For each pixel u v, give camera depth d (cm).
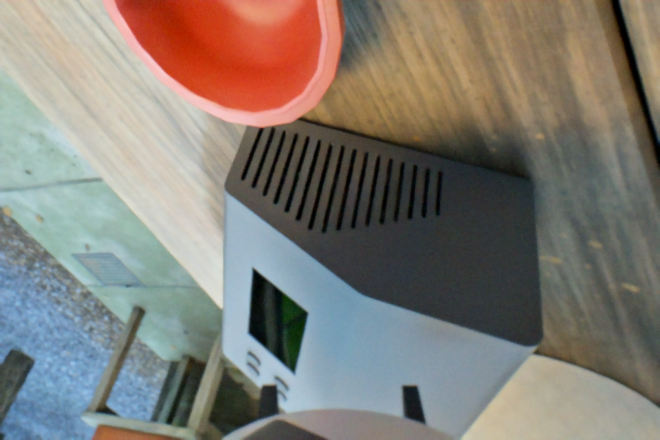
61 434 446.0
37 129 192.0
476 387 16.3
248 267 18.8
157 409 266.3
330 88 18.5
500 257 16.1
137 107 22.0
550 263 20.5
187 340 261.9
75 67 21.6
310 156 18.4
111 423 216.5
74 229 228.2
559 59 15.4
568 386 23.1
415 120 18.2
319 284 16.3
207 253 27.2
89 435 421.8
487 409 23.1
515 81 16.3
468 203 17.3
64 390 371.3
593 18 14.4
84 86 22.2
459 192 17.6
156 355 285.3
